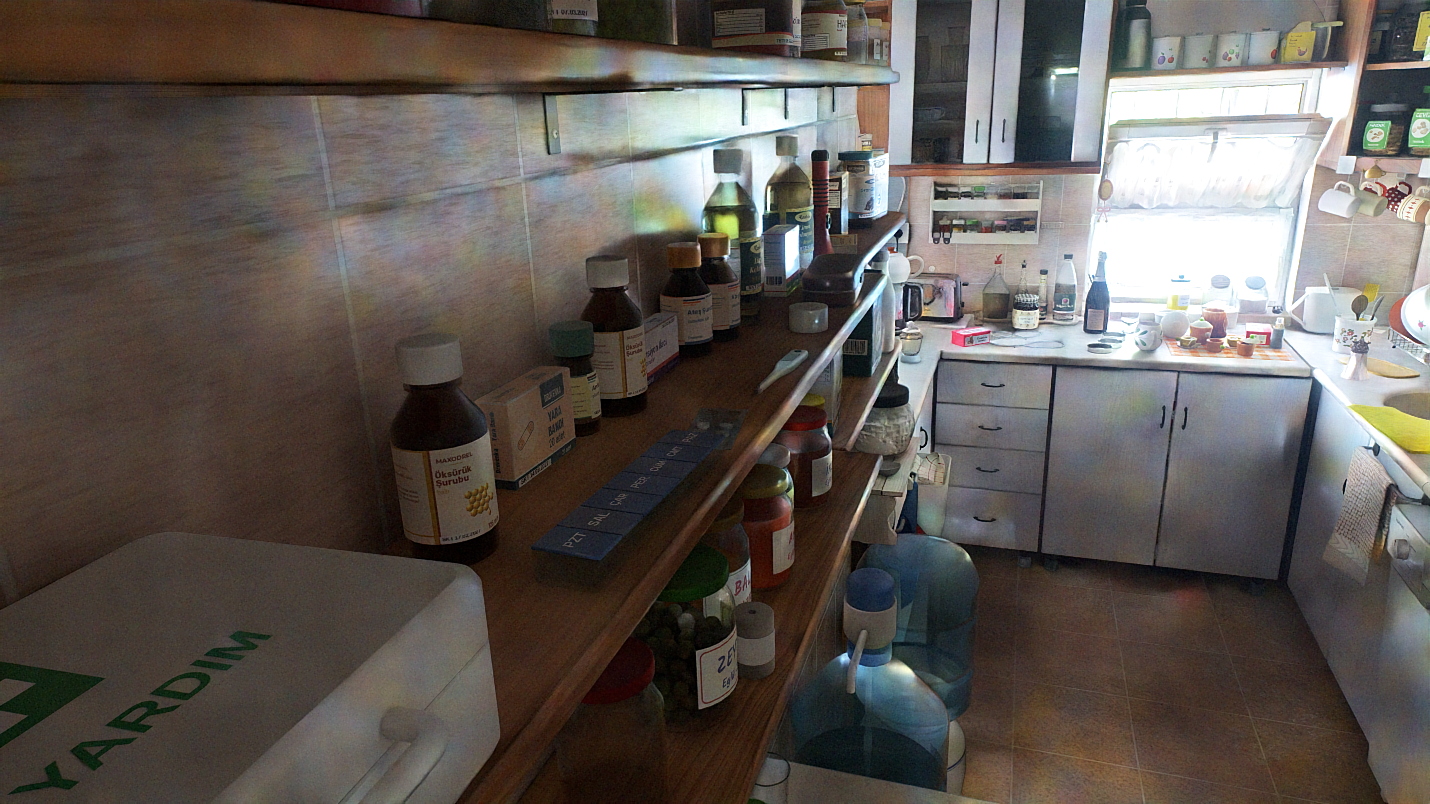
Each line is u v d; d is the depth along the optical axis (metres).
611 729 0.800
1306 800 2.474
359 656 0.295
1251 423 3.203
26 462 0.349
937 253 3.940
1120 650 3.132
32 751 0.258
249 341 0.444
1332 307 3.422
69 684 0.287
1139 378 3.271
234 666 0.293
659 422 0.735
